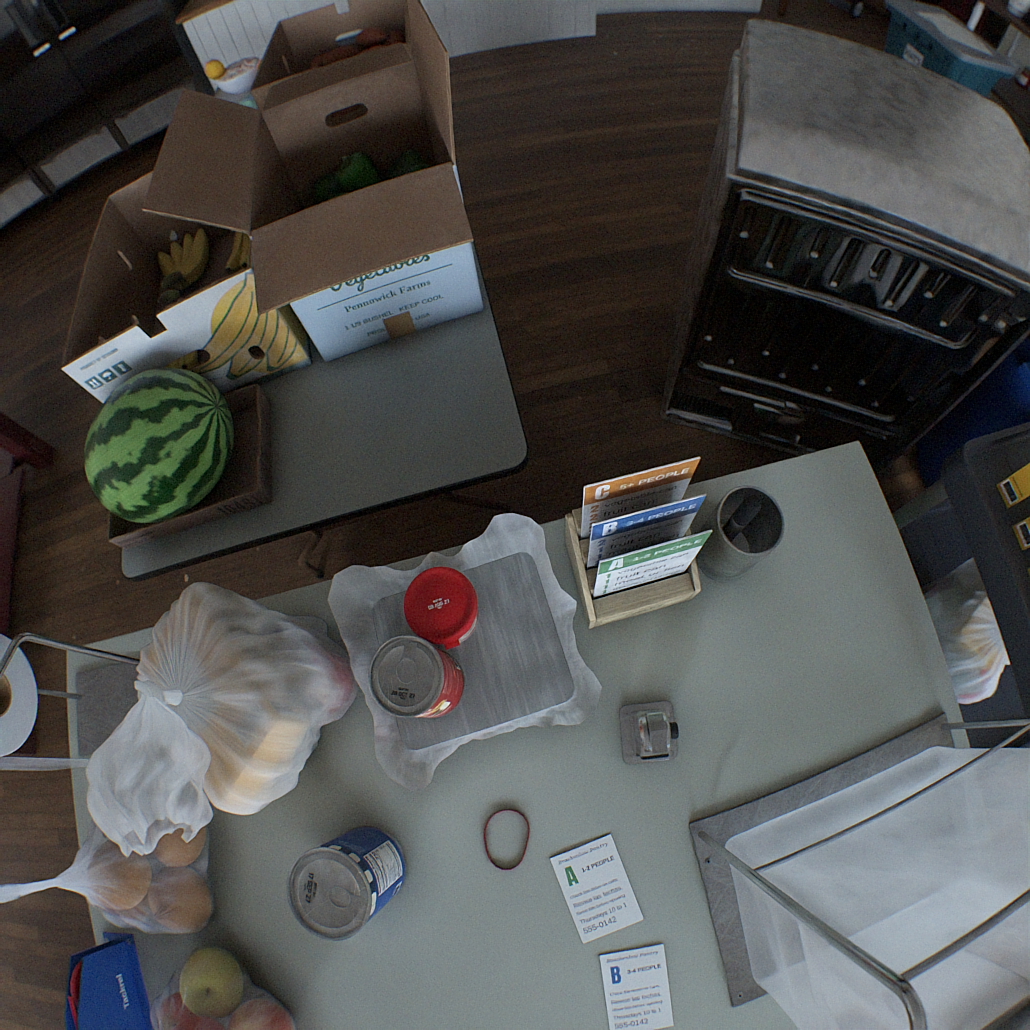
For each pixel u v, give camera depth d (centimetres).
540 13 241.6
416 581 54.0
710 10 276.2
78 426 180.7
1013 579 47.2
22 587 157.4
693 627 57.3
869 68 81.7
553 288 183.5
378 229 58.2
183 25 185.5
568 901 48.3
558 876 49.3
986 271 75.4
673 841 49.8
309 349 87.2
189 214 53.8
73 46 167.9
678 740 53.4
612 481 43.0
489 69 247.3
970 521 53.0
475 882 49.5
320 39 112.4
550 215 197.5
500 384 83.2
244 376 83.0
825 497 61.3
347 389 84.9
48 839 125.2
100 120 214.0
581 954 46.3
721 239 95.7
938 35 135.6
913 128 73.2
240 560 155.5
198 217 54.6
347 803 52.8
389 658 47.1
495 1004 44.7
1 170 203.1
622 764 52.9
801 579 58.2
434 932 47.8
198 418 65.5
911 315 92.9
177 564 76.4
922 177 68.9
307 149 82.2
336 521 78.4
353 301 76.9
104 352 64.8
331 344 83.6
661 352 171.7
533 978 45.6
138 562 76.8
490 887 49.3
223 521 78.3
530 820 51.5
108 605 152.9
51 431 181.7
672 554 47.7
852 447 63.4
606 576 48.6
